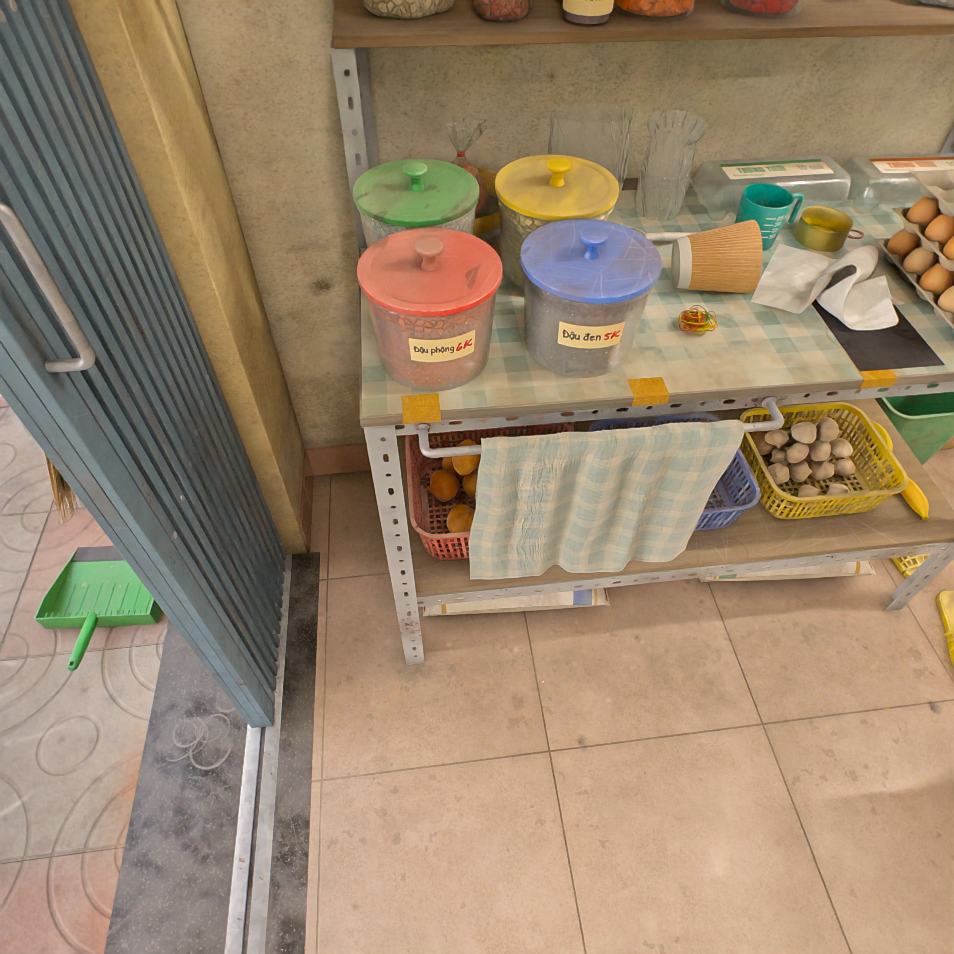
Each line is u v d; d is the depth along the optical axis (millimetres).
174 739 1328
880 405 1615
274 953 1111
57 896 1157
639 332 946
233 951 1109
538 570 1079
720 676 1435
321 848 1211
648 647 1475
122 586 1542
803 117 1195
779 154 1243
